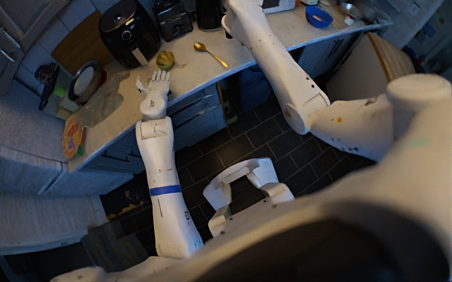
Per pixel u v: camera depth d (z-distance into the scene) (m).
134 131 0.709
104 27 0.439
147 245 1.181
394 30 1.214
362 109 0.173
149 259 0.189
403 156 0.051
